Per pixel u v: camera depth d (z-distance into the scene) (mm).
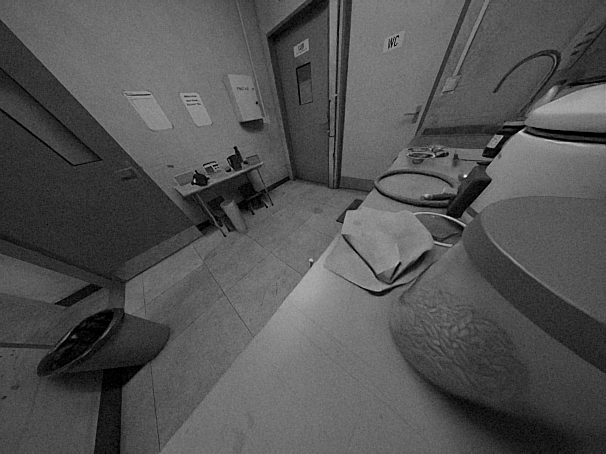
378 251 251
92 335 748
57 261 1066
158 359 865
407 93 1285
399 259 217
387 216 313
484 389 102
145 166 1353
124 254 1340
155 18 1088
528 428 105
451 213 270
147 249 1469
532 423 106
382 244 260
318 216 1859
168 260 1602
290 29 1543
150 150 1341
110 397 712
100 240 1187
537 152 159
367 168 1969
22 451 447
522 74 847
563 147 142
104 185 1101
